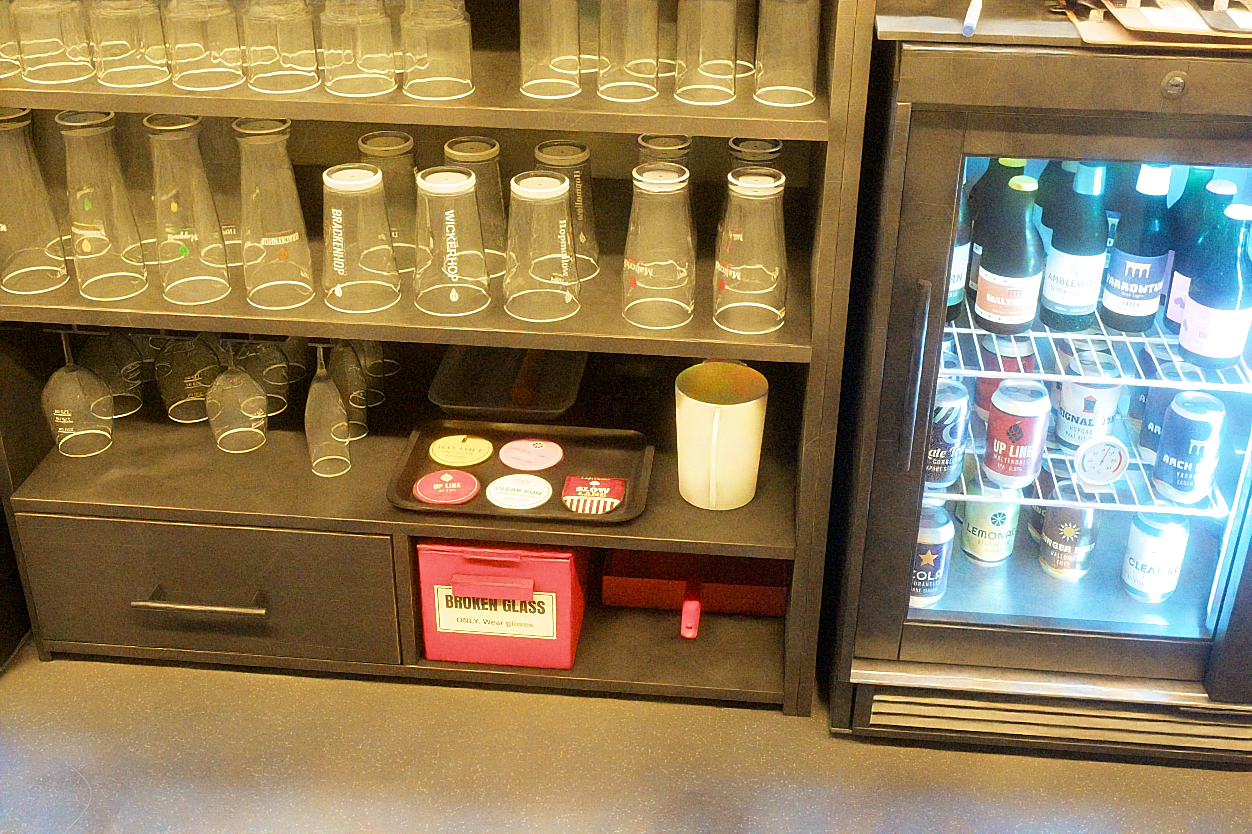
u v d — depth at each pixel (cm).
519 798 173.3
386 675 192.6
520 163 204.7
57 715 185.2
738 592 195.6
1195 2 139.9
